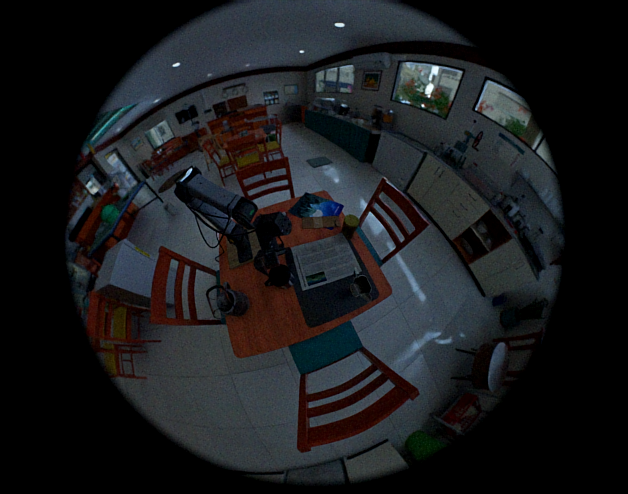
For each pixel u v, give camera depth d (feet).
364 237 3.348
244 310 1.469
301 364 1.834
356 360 2.827
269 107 14.133
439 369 2.200
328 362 1.864
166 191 7.786
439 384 1.879
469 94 1.832
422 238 5.086
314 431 0.556
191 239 5.012
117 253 1.468
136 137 6.638
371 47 3.675
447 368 2.131
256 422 1.583
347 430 0.505
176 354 2.342
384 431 1.305
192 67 3.181
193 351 2.576
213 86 8.483
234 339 1.317
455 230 4.335
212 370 2.365
